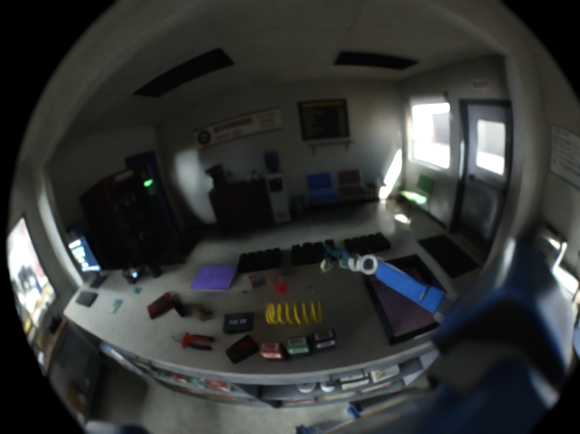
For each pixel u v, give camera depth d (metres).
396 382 0.934
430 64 1.585
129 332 0.515
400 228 2.929
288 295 0.717
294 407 0.890
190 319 0.624
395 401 0.873
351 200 3.985
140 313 0.630
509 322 0.078
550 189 0.625
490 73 0.815
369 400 0.939
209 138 3.079
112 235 1.437
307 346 0.444
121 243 1.501
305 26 0.976
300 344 0.446
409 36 0.976
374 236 0.933
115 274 0.941
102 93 0.611
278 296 0.718
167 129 2.841
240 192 3.253
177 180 3.415
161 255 2.148
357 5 0.626
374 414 0.195
